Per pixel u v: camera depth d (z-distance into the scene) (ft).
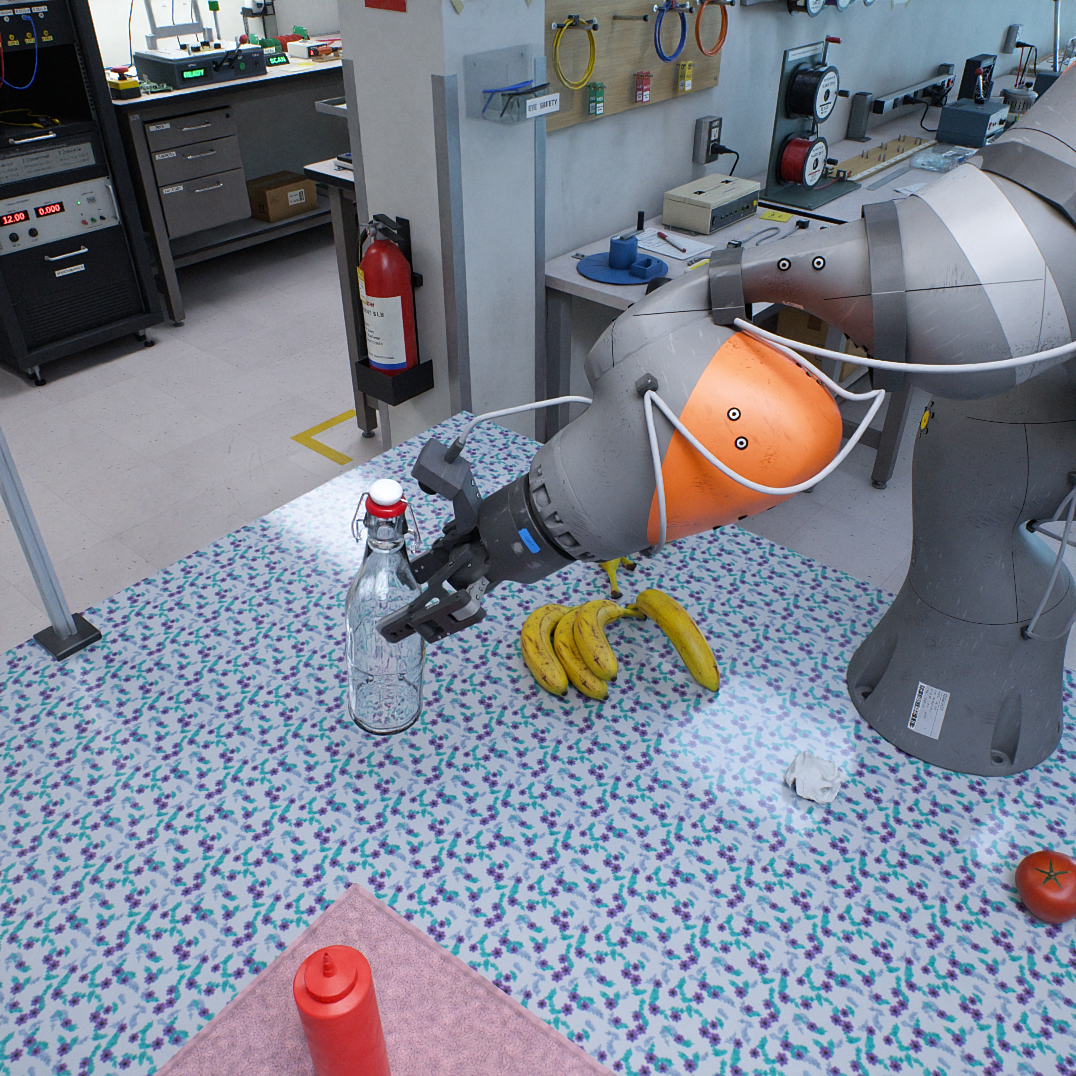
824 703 3.670
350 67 6.426
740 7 8.612
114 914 2.926
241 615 4.077
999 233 1.715
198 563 4.373
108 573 8.735
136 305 12.415
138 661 3.843
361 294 6.851
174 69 11.890
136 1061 2.568
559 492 2.113
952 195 1.786
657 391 1.936
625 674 3.796
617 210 8.365
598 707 3.648
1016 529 3.044
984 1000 2.716
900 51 11.552
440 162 6.278
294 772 3.384
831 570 4.352
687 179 9.031
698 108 8.718
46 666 3.816
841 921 2.919
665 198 8.452
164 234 12.548
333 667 3.820
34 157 10.775
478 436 5.334
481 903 2.965
